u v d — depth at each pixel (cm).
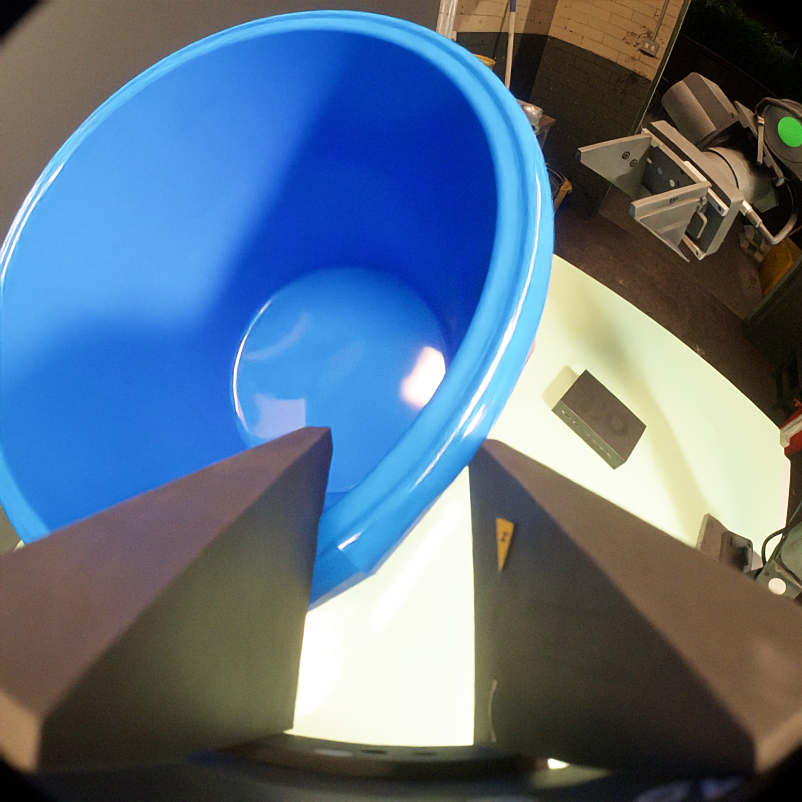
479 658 7.0
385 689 33.7
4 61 9.8
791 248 212.0
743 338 208.3
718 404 56.5
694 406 55.5
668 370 58.4
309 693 32.6
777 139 17.2
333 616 37.1
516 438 49.3
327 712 31.8
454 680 34.7
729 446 52.5
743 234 283.4
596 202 225.5
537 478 6.6
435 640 36.8
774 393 188.2
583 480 47.3
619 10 118.8
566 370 55.4
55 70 14.2
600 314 62.3
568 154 211.5
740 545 41.7
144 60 20.3
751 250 271.8
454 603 38.9
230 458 6.4
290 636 6.4
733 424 54.9
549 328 59.0
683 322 202.8
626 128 174.3
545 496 5.6
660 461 49.7
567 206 240.1
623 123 173.1
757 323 195.4
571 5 132.0
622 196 271.2
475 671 7.1
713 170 20.2
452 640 36.9
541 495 5.7
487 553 7.7
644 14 112.0
